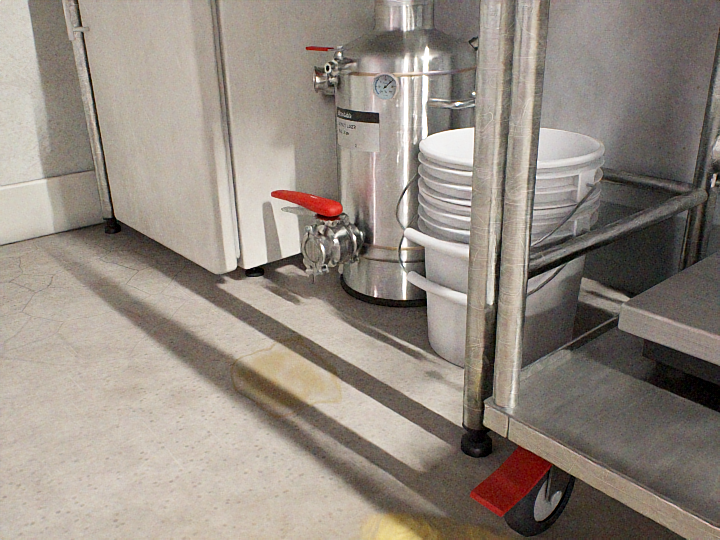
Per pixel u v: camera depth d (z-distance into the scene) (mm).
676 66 1091
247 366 1042
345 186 1202
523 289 596
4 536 723
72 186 1656
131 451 852
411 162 1122
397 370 1019
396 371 1017
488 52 649
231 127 1213
